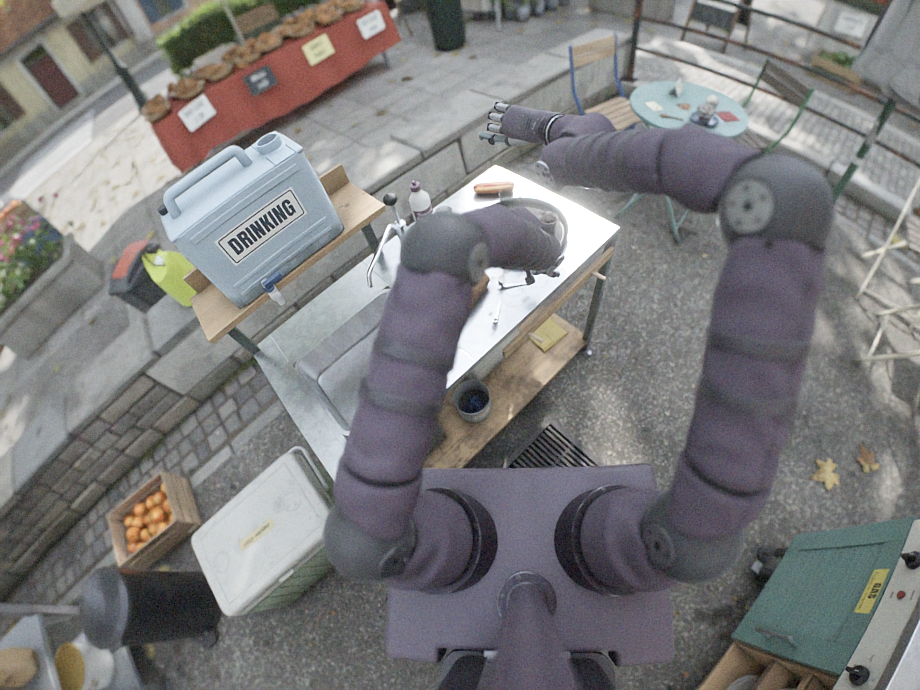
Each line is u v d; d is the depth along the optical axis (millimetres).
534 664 154
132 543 1467
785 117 2380
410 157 2029
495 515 580
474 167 2425
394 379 370
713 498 304
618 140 402
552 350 1701
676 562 337
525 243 517
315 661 1256
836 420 1368
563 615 487
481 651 481
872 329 1532
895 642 402
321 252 860
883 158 2012
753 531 1241
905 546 538
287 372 1035
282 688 1204
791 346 252
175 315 1701
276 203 712
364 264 1204
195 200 662
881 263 1711
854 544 708
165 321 1694
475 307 1042
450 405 1646
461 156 2301
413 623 512
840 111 2369
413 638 500
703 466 315
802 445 1357
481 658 469
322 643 1293
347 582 1414
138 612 1002
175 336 1653
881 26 719
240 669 1254
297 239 796
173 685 1218
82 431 1518
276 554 1125
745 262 265
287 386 1010
